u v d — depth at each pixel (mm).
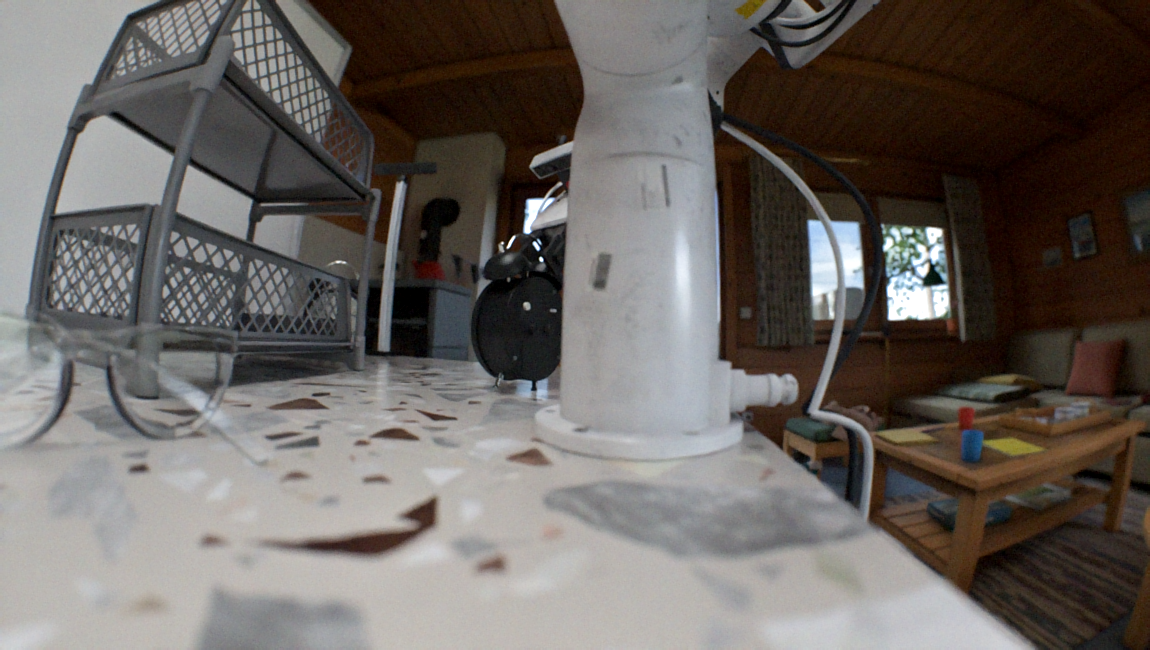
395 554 73
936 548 848
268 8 209
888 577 63
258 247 266
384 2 1417
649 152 200
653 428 183
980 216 2474
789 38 406
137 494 51
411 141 2755
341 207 469
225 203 663
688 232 201
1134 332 1131
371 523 85
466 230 2697
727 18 254
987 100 1684
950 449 978
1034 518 803
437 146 2817
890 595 57
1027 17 1070
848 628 50
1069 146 1770
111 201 355
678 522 104
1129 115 1143
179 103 190
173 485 65
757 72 1889
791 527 96
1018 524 810
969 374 2354
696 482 139
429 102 2335
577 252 211
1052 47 1160
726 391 201
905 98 2035
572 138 2092
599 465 160
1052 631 420
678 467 158
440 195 2754
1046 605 519
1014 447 840
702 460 168
